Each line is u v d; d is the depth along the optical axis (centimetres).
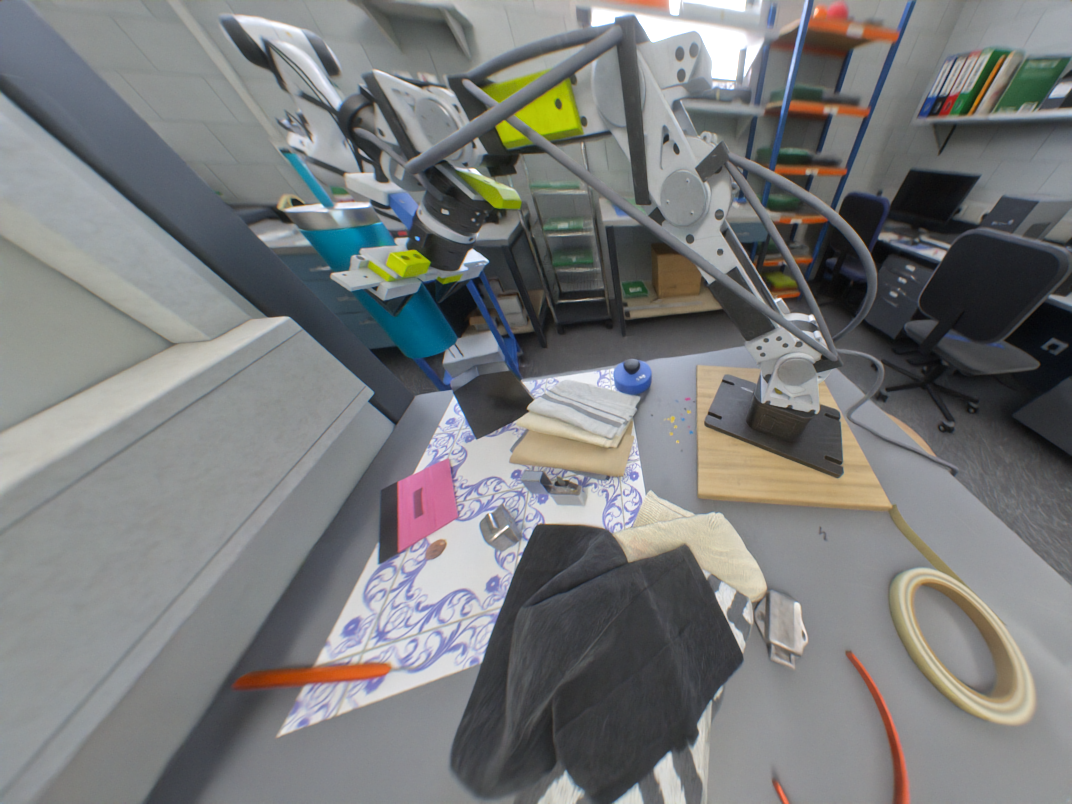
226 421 21.0
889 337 228.4
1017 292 105.7
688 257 17.3
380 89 22.3
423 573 27.8
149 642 16.5
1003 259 108.3
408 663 23.1
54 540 14.3
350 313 148.5
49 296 17.7
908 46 197.1
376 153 27.3
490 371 36.6
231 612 23.3
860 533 32.2
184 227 23.6
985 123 188.8
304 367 26.7
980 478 131.5
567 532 30.7
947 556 30.7
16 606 13.2
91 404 17.3
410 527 30.5
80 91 19.7
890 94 214.4
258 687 21.2
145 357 21.0
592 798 16.5
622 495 34.6
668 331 223.2
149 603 16.7
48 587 14.0
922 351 145.7
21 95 17.6
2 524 13.2
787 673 23.5
